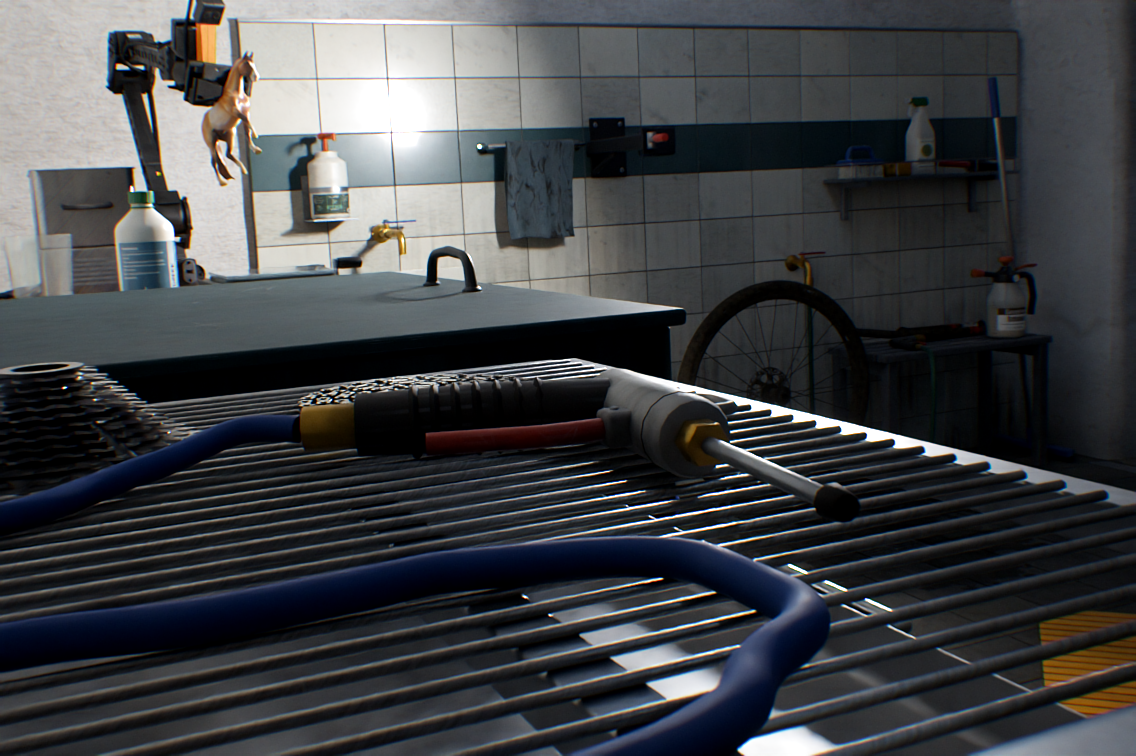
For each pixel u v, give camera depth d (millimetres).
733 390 3883
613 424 470
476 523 410
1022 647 2497
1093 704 2134
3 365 790
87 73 3014
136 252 1635
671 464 447
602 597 329
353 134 3281
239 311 1125
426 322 934
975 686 445
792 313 3947
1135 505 389
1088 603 305
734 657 251
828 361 4028
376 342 844
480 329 876
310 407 512
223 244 3199
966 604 312
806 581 335
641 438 459
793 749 445
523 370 766
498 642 298
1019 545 3181
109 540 412
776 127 3844
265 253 3216
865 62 3962
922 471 491
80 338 944
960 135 4160
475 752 238
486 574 330
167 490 489
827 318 3653
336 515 427
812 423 553
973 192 4188
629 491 946
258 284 1523
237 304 1211
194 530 424
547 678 283
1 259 2977
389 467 508
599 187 3607
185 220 2365
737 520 3525
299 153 3226
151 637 295
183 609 299
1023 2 4186
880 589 323
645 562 333
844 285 4022
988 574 2963
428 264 1335
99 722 261
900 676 484
